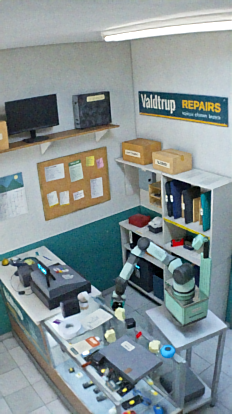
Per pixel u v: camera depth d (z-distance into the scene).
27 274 3.044
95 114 3.589
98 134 3.750
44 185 3.596
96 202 4.035
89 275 4.272
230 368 3.186
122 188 4.215
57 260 3.486
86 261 4.188
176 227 3.783
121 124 3.962
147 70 3.649
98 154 3.879
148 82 3.695
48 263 3.442
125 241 4.439
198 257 3.451
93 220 4.090
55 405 2.920
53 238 3.838
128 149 3.832
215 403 2.819
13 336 3.822
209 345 3.520
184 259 3.717
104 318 2.646
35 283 2.945
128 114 3.980
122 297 2.675
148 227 3.986
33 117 3.185
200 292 2.449
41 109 3.205
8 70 3.051
